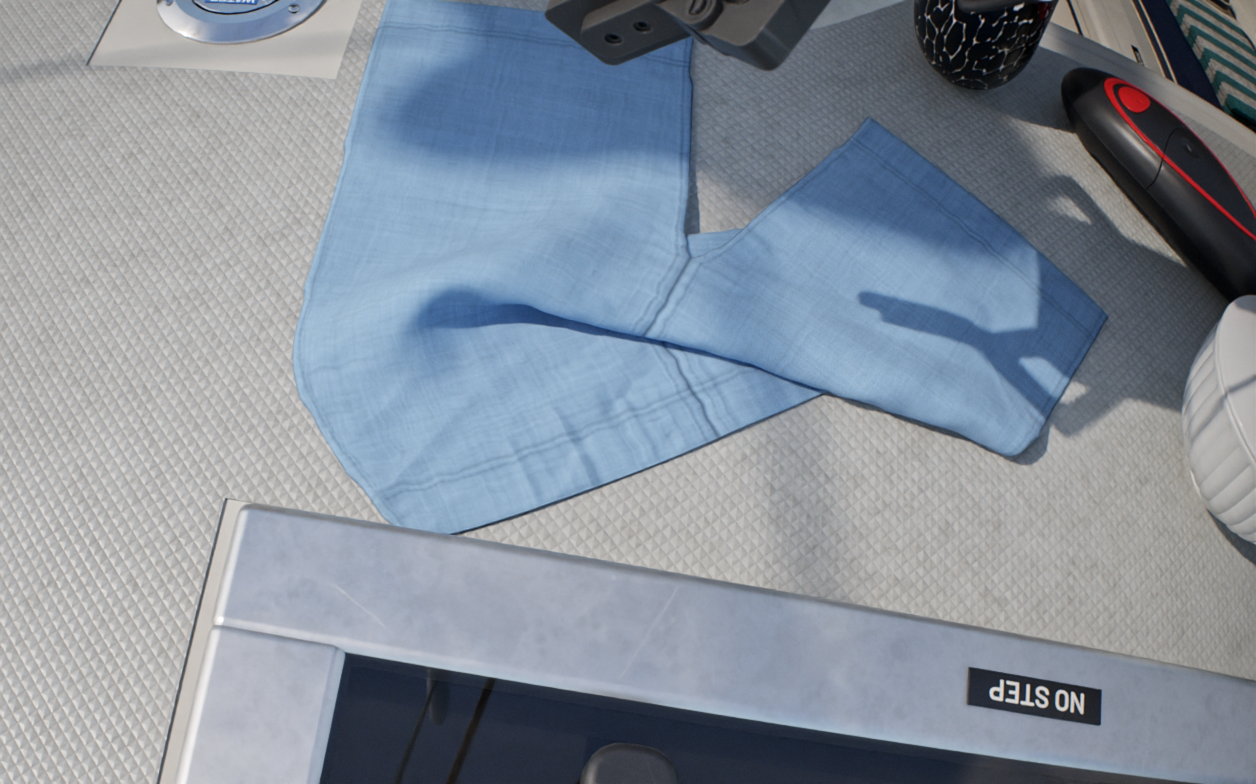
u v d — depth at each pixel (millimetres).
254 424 490
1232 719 406
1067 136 556
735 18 293
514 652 416
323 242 517
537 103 544
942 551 474
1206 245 494
